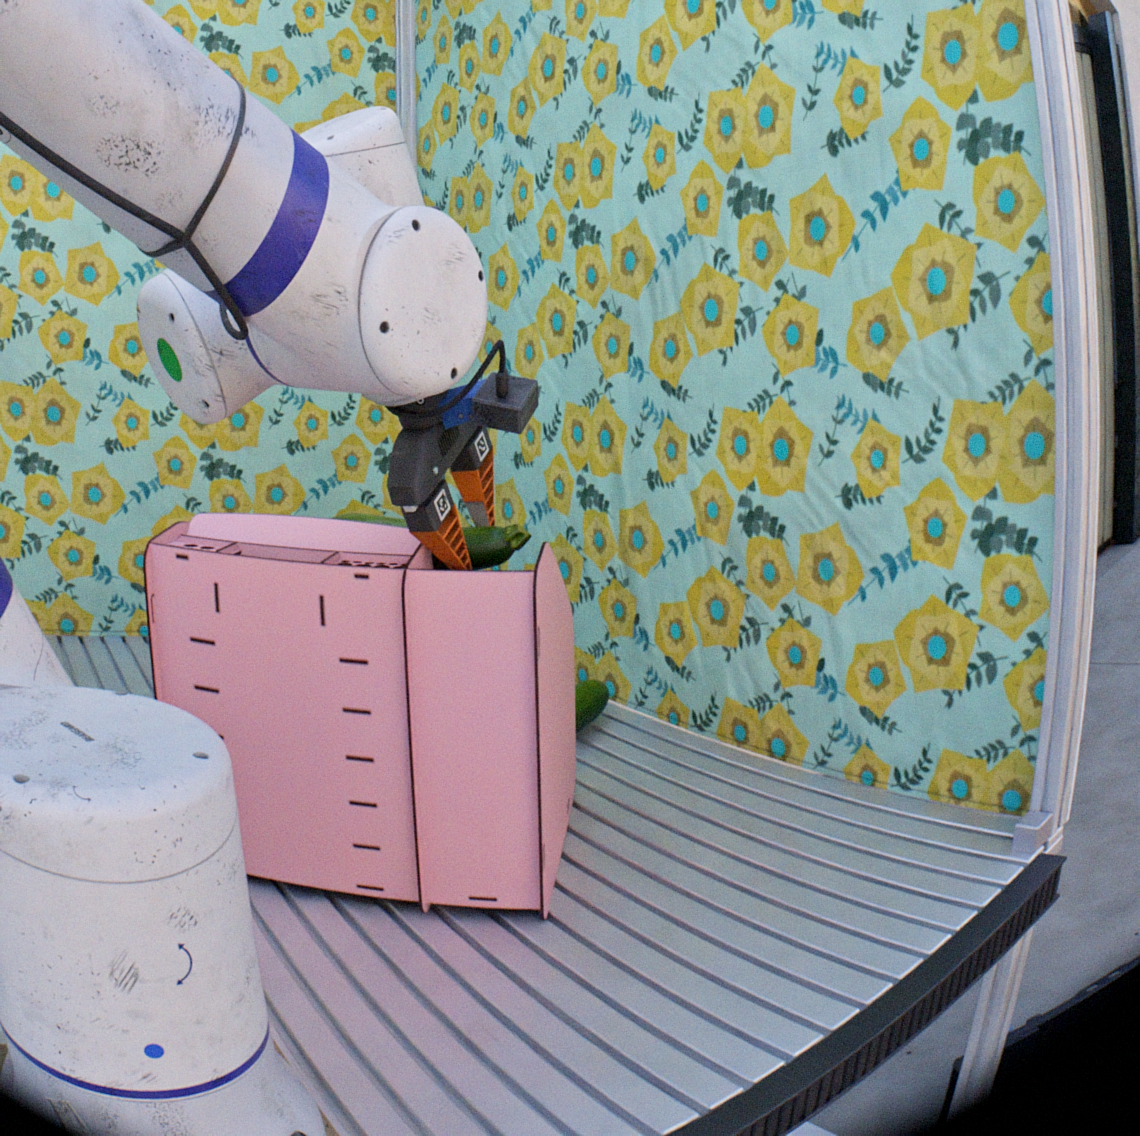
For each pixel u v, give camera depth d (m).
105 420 1.444
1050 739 0.598
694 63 1.191
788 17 1.061
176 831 0.319
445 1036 0.449
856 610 0.853
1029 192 0.768
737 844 0.714
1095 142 3.852
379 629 0.705
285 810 0.671
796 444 0.968
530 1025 0.462
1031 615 0.676
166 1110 0.250
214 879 0.327
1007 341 0.765
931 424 0.822
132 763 0.344
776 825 0.738
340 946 0.568
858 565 0.864
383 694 0.690
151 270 1.548
